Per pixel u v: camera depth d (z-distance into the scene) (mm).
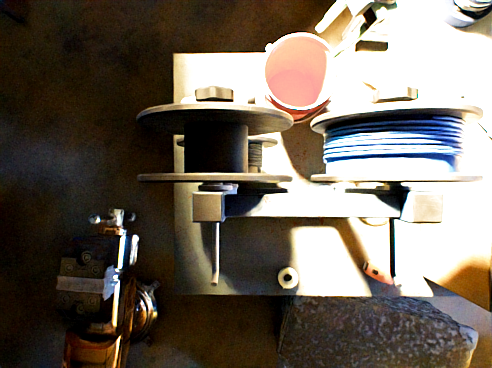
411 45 1075
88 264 1291
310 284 955
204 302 1829
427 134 423
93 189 1832
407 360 1463
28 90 1831
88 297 1283
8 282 1850
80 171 1832
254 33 1800
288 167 951
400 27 1074
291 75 943
